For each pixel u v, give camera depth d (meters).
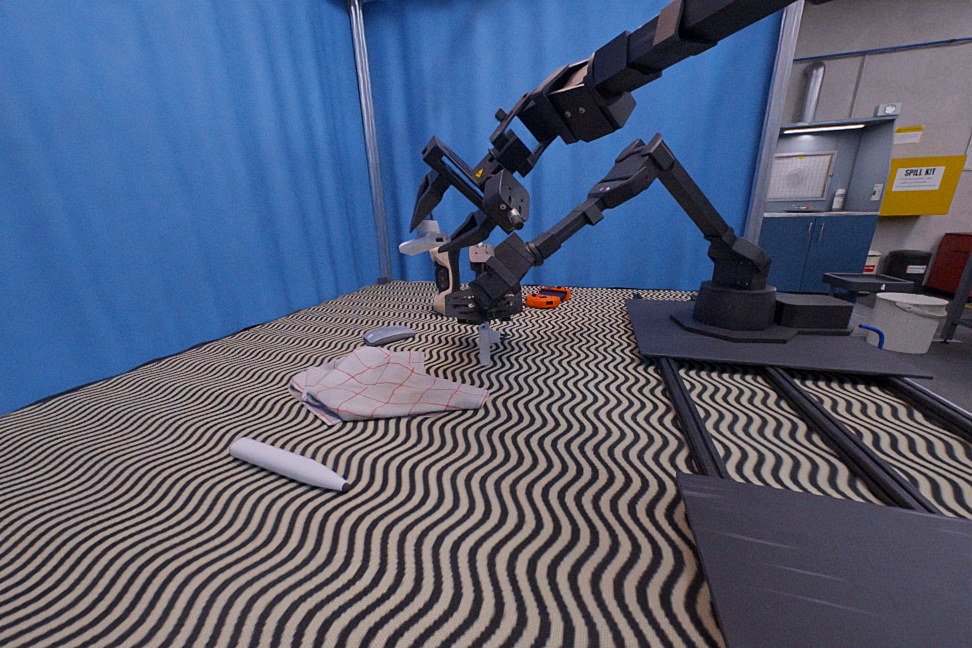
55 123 0.547
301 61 0.976
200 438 0.437
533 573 0.264
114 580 0.268
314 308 1.028
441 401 0.477
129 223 0.633
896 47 3.228
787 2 0.215
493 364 0.622
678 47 0.246
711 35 0.245
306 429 0.449
